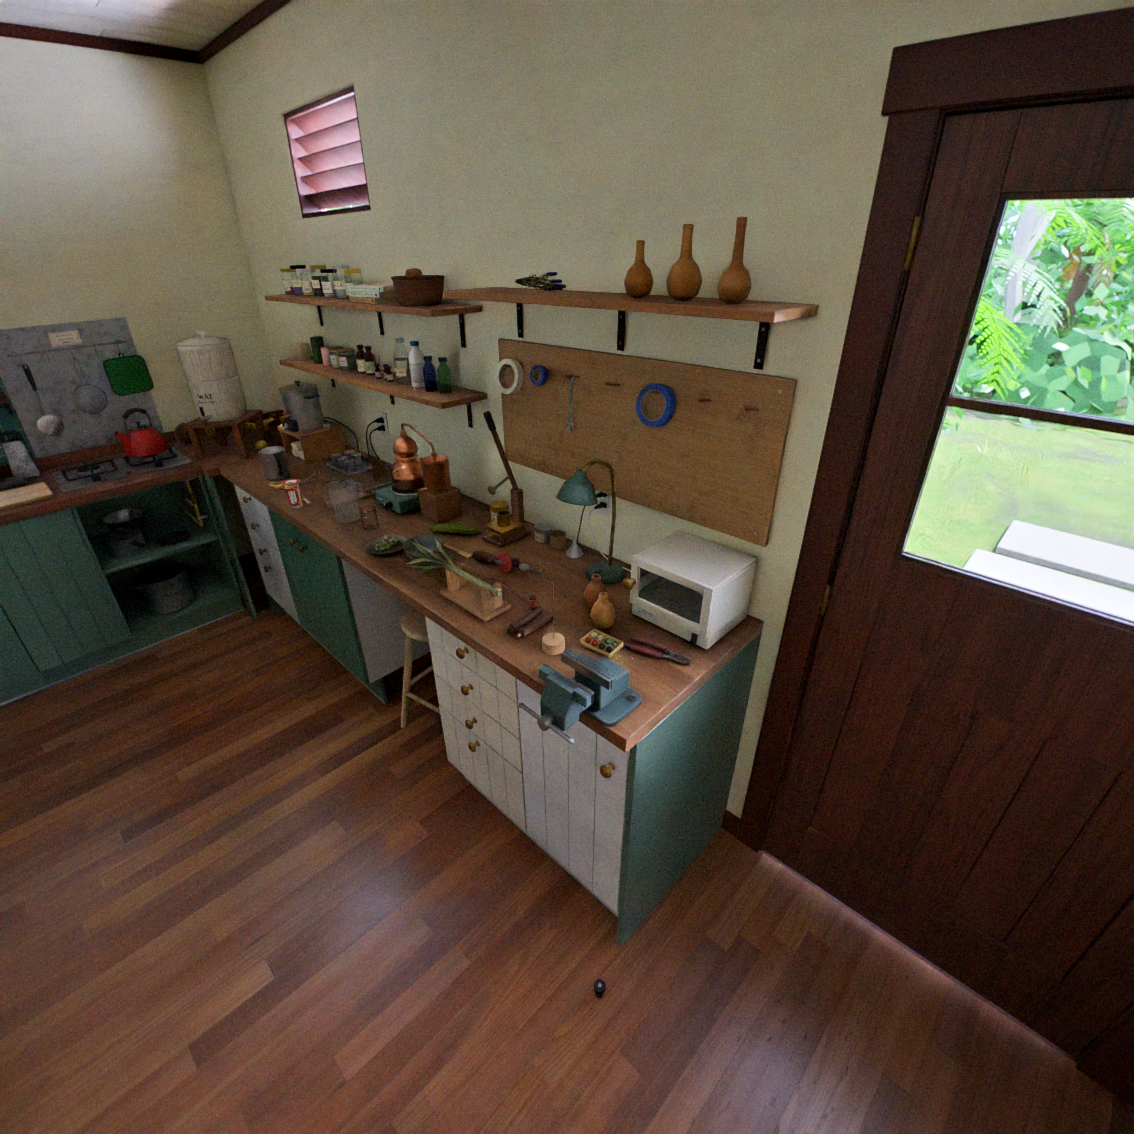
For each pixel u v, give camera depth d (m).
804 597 1.478
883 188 1.049
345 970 1.638
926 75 0.943
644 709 1.306
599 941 1.706
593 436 1.789
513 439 2.069
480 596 1.712
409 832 2.039
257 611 3.309
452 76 1.687
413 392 2.134
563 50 1.410
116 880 1.874
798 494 1.406
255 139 2.647
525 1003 1.563
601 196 1.488
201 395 2.778
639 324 1.550
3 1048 1.450
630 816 1.394
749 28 1.115
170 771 2.282
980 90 0.903
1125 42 0.775
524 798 1.793
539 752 1.604
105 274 2.769
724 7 1.131
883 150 1.027
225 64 2.598
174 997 1.570
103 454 3.000
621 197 1.449
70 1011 1.532
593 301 1.374
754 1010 1.538
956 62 0.910
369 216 2.232
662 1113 1.349
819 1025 1.503
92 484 2.624
